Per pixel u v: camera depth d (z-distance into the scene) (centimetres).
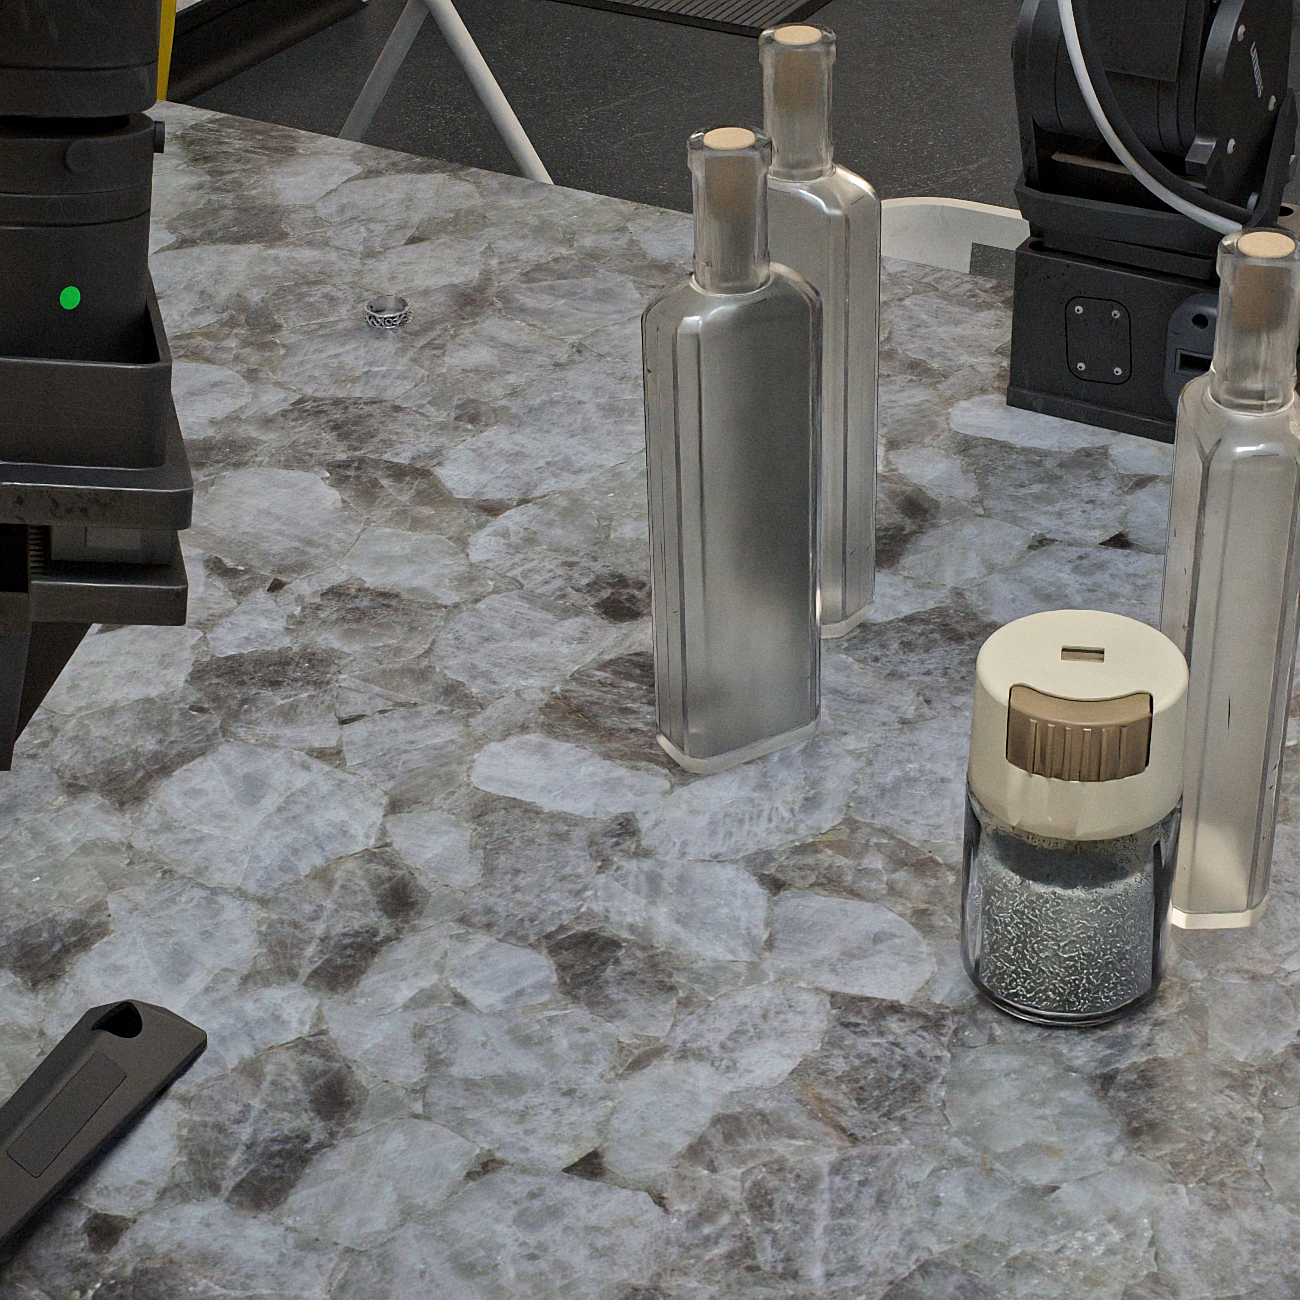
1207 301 100.9
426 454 106.5
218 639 95.9
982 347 112.6
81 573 46.2
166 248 123.0
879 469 104.5
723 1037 77.8
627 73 352.0
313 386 111.5
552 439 107.2
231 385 111.8
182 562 47.4
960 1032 77.7
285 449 107.2
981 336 113.4
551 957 81.0
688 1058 77.1
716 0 371.9
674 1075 76.5
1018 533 100.2
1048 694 72.7
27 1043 78.5
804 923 81.9
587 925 82.1
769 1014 78.5
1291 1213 71.4
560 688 92.7
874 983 79.5
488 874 84.4
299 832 86.4
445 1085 76.5
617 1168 73.5
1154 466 104.0
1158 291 102.5
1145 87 95.9
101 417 45.9
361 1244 71.5
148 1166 74.2
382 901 83.4
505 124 255.3
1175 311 101.4
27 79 45.1
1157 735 72.3
